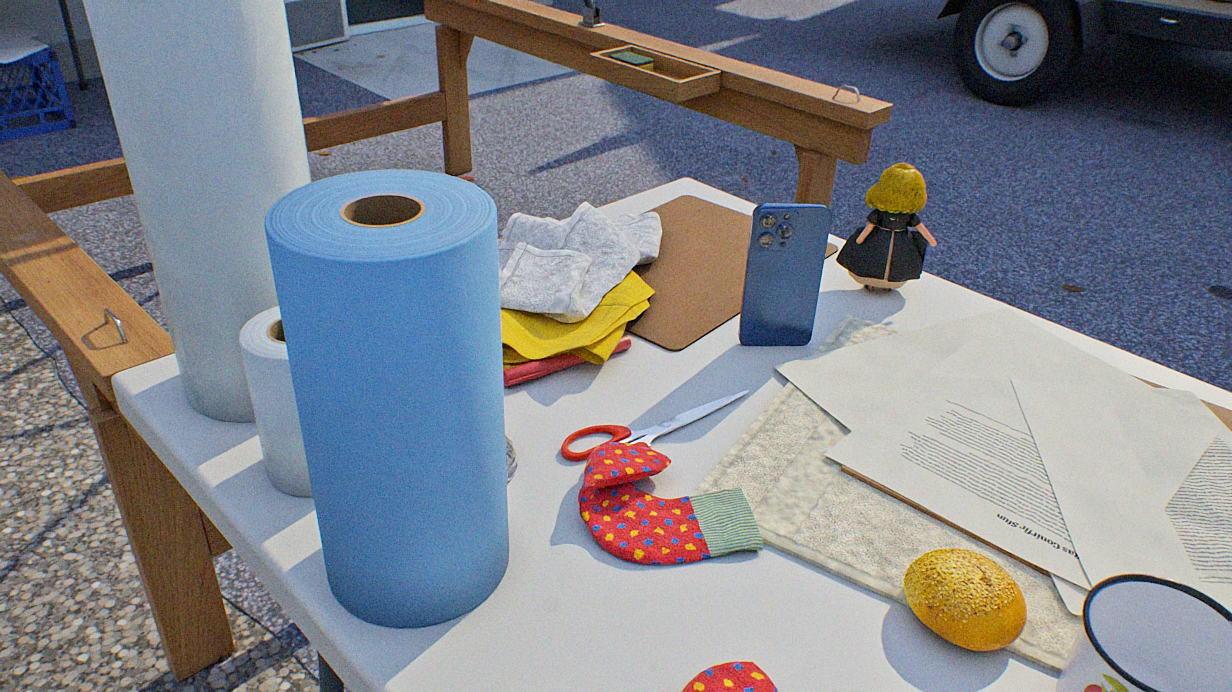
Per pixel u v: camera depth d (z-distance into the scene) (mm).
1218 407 837
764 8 5570
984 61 4083
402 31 4873
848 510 711
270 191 706
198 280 720
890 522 701
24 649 1500
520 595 636
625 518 688
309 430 550
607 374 868
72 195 2419
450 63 3029
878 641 611
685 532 680
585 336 871
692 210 1184
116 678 1457
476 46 4667
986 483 734
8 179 1513
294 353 524
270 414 676
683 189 1250
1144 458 766
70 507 1778
